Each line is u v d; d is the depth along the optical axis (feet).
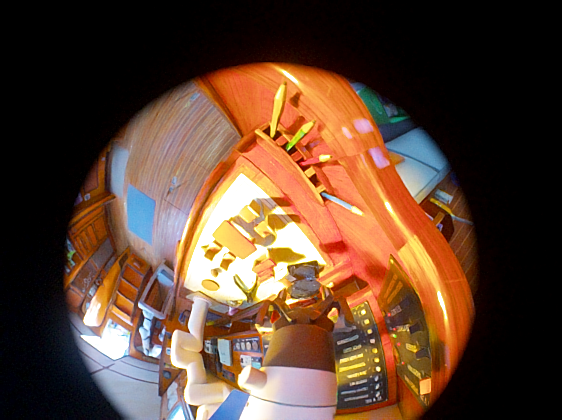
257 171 0.535
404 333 0.211
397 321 0.298
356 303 0.835
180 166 1.474
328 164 0.260
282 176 0.571
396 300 0.292
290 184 0.618
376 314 0.646
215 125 0.788
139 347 2.465
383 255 0.325
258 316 0.498
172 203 2.334
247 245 0.817
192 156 1.378
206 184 0.493
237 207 0.734
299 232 0.943
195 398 0.403
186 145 0.996
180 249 0.868
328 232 0.938
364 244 0.500
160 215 2.476
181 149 1.029
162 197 1.998
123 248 2.656
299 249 1.098
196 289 1.606
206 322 3.452
